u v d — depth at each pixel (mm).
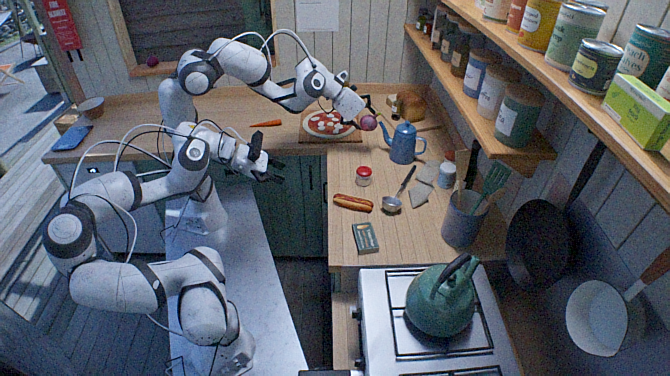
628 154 355
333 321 1059
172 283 734
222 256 1268
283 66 1776
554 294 795
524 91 744
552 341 787
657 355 476
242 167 1014
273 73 1802
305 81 1129
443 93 1662
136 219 1812
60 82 3743
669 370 449
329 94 1232
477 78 952
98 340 1681
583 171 631
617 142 373
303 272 2069
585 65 453
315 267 2094
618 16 550
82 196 671
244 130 1598
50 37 1561
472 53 932
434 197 1251
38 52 5983
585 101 447
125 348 1661
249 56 987
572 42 497
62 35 1507
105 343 1672
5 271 1988
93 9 1490
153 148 1503
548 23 561
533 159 797
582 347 542
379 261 1040
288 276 2044
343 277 1074
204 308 694
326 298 1933
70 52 1632
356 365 820
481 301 898
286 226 1861
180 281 744
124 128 1649
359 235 1089
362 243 1065
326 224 1854
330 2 1549
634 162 346
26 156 3052
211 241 1321
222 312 719
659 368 469
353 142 1509
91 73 1731
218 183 1640
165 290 714
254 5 1643
